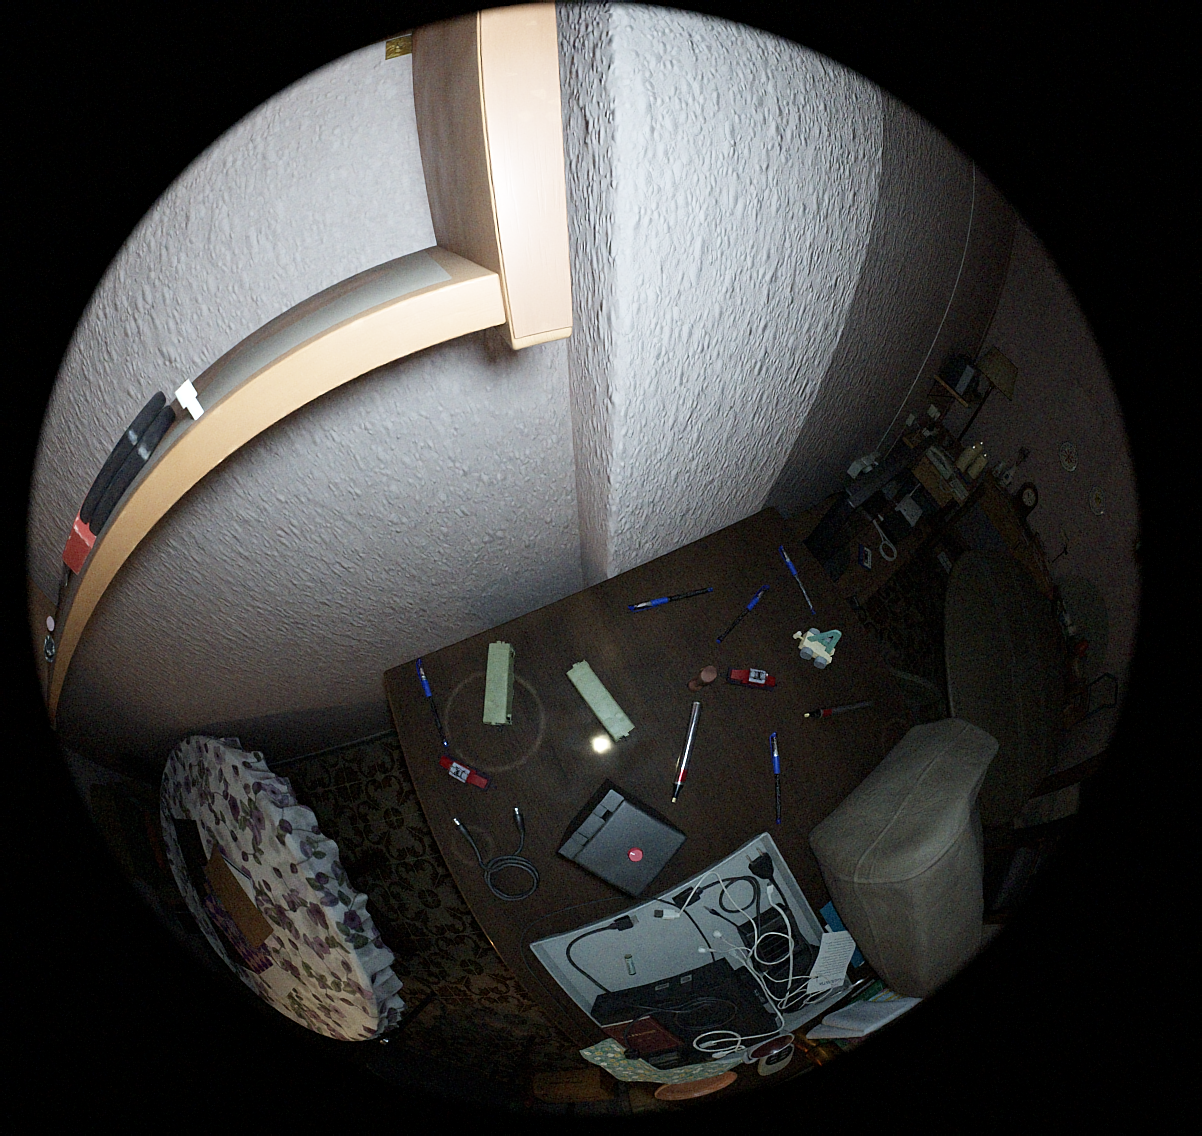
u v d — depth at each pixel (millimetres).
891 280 366
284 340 83
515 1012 498
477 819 385
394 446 354
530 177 52
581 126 109
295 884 348
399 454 366
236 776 468
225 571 323
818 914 247
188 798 365
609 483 412
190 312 95
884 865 163
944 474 968
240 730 667
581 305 273
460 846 360
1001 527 994
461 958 682
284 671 569
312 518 362
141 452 55
